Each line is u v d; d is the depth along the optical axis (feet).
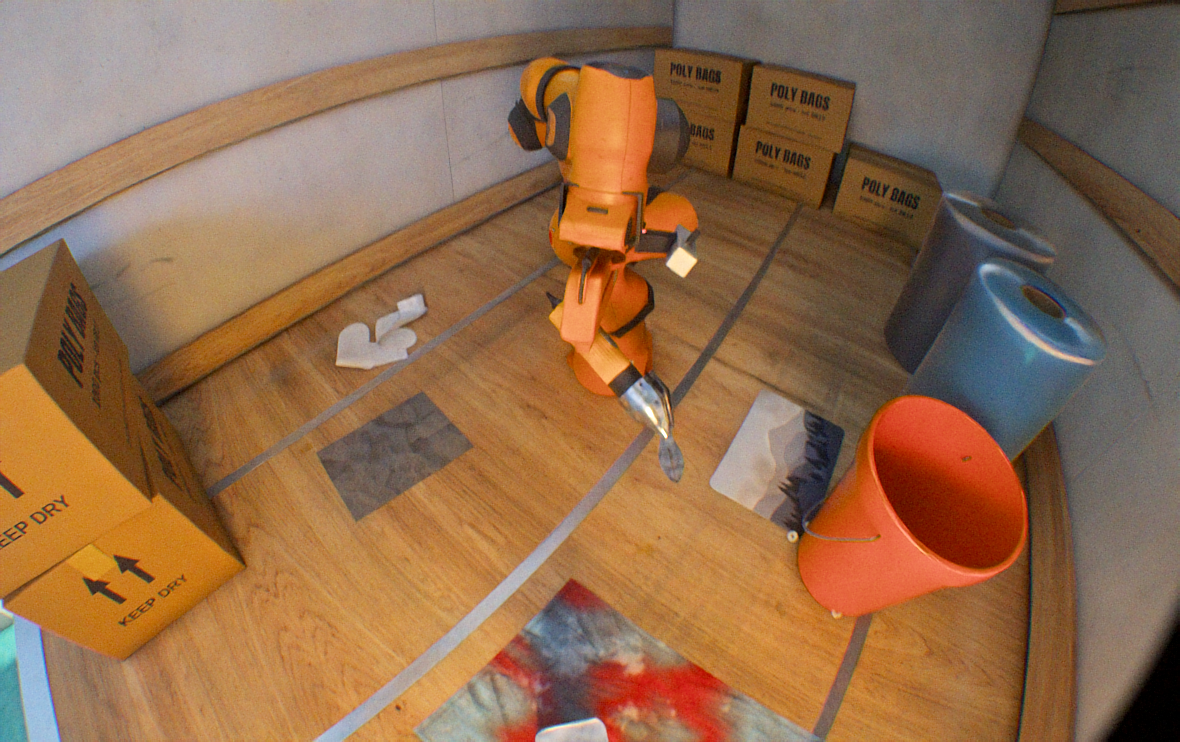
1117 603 0.580
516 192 4.995
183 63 2.128
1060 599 0.882
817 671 1.282
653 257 2.316
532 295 3.730
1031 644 0.898
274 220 3.095
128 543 1.285
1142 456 0.773
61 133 1.705
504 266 4.106
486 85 4.110
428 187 4.118
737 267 3.923
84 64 1.658
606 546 1.996
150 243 2.406
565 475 2.363
